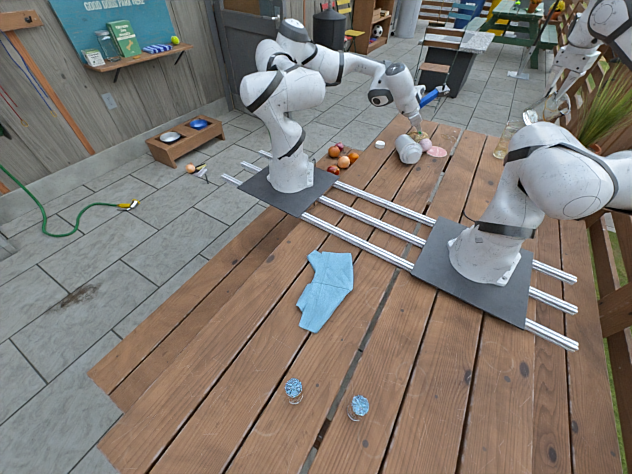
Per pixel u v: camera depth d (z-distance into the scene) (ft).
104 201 6.861
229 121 10.113
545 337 2.126
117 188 7.235
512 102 11.849
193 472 1.567
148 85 7.781
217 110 10.206
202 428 1.711
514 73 14.597
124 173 7.710
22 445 3.513
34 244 5.848
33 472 3.336
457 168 3.809
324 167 5.561
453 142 4.325
